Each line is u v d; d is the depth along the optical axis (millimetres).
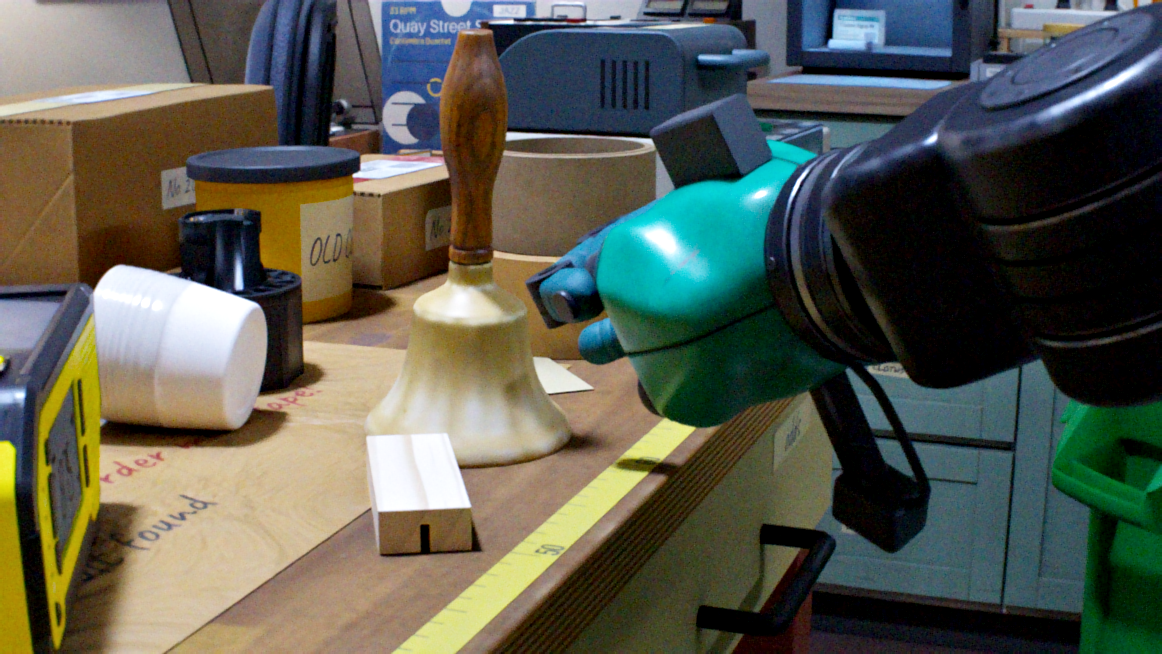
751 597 771
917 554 2340
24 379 394
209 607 450
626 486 562
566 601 481
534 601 460
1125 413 1514
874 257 380
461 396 589
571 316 454
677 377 435
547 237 740
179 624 437
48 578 388
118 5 3286
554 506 542
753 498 756
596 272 448
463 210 589
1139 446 1519
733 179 437
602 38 851
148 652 418
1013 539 2278
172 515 526
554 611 472
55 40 3364
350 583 472
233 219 676
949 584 2327
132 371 595
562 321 471
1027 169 318
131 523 518
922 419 2289
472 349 588
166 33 3257
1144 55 310
